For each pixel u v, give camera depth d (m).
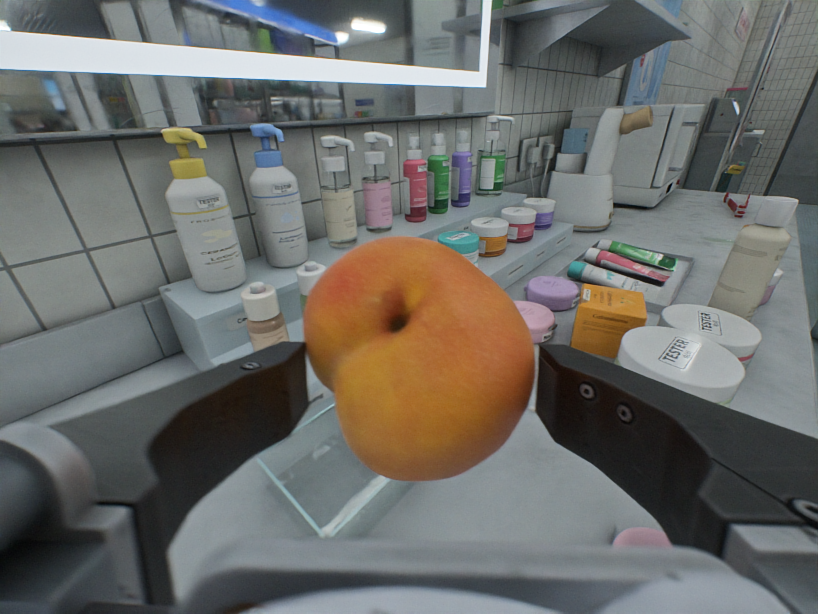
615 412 0.091
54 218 0.354
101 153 0.366
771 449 0.064
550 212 0.723
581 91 1.186
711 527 0.050
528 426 0.343
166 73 0.355
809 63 3.976
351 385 0.109
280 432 0.110
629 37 1.043
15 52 0.283
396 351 0.106
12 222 0.335
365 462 0.113
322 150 0.549
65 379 0.388
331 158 0.469
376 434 0.103
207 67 0.379
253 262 0.486
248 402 0.099
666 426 0.077
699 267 0.659
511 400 0.104
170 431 0.074
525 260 0.631
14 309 0.353
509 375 0.103
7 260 0.339
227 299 0.390
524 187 1.059
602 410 0.095
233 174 0.465
